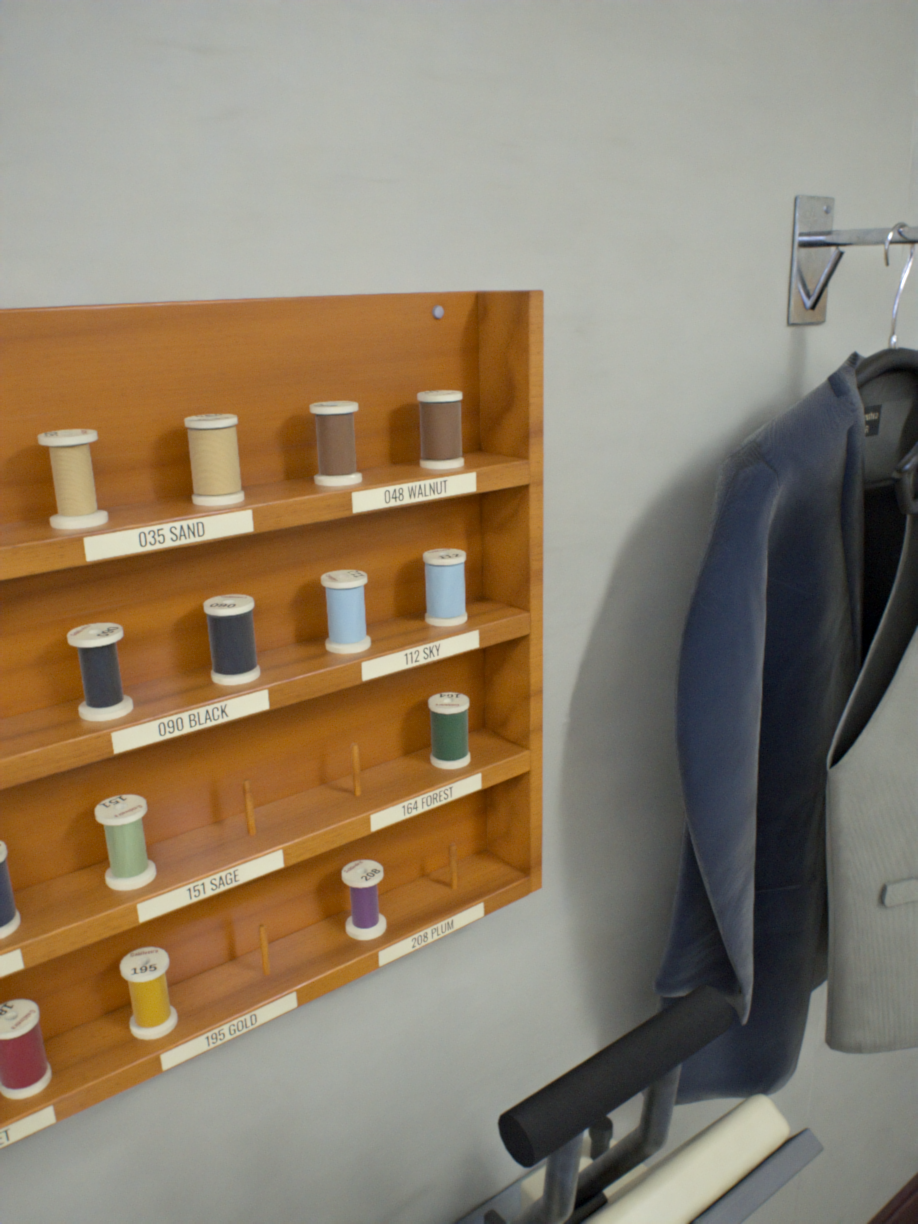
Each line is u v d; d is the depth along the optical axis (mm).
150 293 599
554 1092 499
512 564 764
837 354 1047
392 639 707
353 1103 864
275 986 705
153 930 689
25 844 618
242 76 602
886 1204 1749
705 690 820
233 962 731
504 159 733
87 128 556
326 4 623
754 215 917
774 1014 1023
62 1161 699
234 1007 685
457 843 851
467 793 762
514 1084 998
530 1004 983
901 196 1055
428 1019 898
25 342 552
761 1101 641
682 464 934
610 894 1021
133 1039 656
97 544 544
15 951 568
